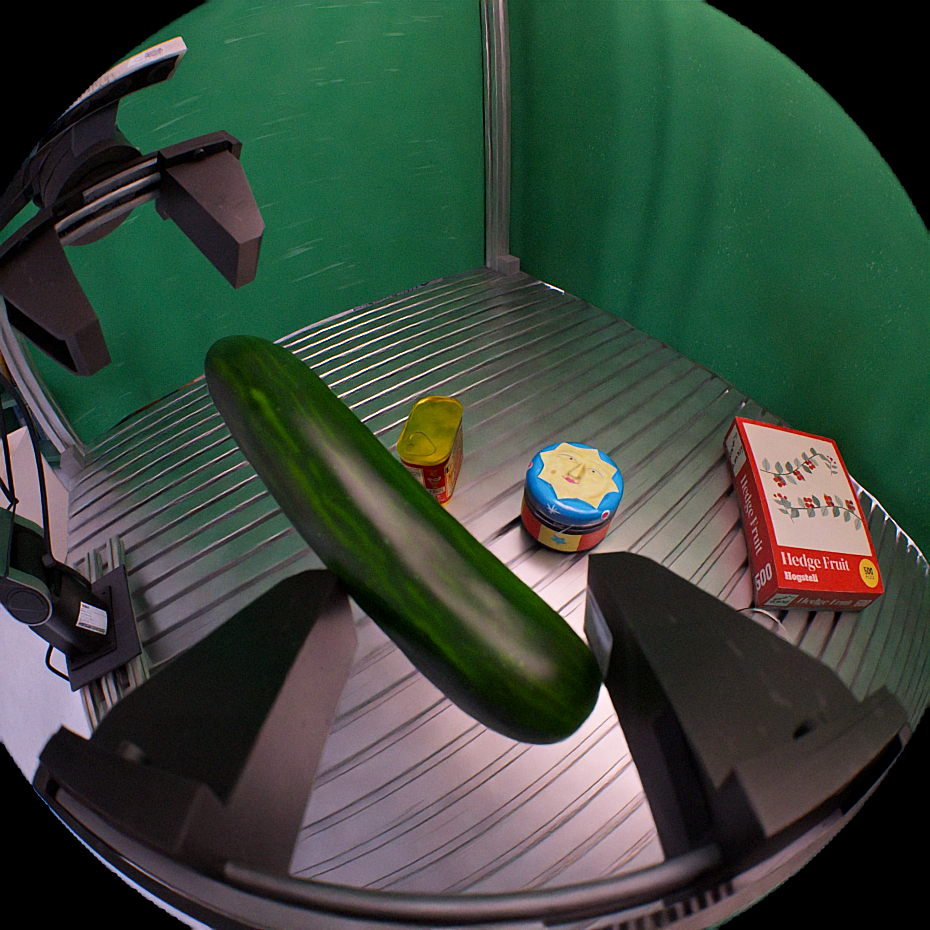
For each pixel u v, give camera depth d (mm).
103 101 71
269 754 53
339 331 764
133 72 68
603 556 102
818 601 333
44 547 281
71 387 522
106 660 318
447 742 313
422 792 283
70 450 534
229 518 479
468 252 898
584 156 616
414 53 512
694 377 638
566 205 717
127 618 355
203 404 639
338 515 102
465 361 674
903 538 386
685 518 454
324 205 649
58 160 85
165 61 80
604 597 90
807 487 407
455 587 94
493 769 304
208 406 638
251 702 59
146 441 592
